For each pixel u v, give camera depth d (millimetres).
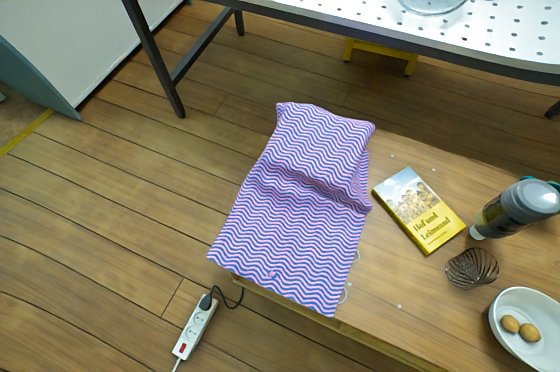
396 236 793
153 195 1324
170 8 1817
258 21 1888
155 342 1054
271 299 1035
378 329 690
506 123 1493
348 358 1035
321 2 787
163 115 1538
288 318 1086
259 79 1653
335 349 1039
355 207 820
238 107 1560
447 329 688
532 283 734
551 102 1551
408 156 910
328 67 1691
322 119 833
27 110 1561
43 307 1113
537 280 738
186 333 1040
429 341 677
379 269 753
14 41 1194
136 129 1497
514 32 721
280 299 1026
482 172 881
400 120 1508
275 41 1798
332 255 765
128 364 1023
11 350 1059
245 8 857
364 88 1616
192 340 1019
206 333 1066
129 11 1041
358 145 799
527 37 711
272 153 811
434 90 1601
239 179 1358
